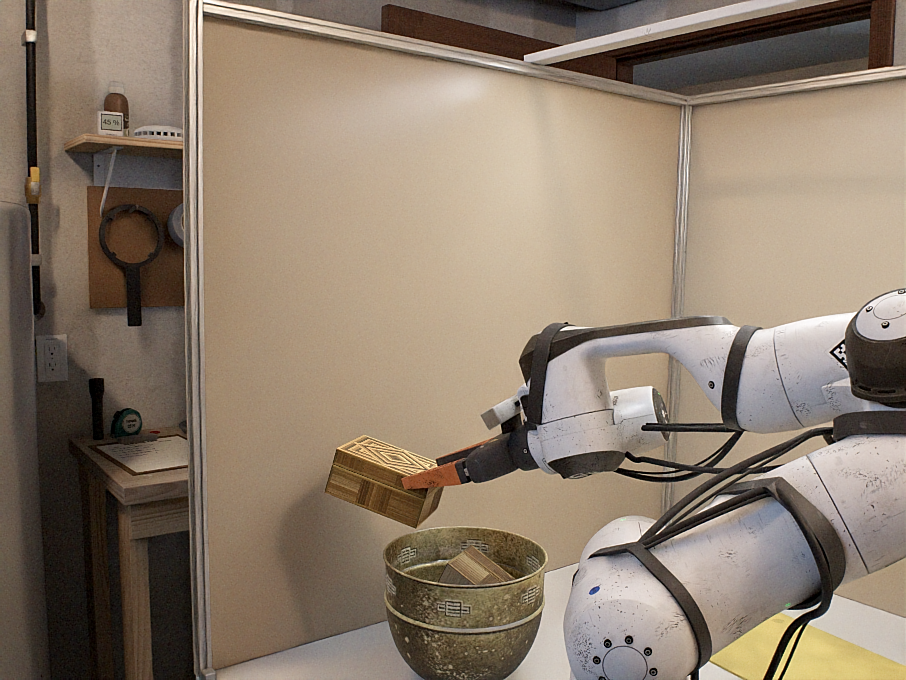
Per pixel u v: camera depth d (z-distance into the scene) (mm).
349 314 1370
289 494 1335
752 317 1737
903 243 1478
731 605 658
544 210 1612
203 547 1235
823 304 1609
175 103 2106
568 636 657
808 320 841
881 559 651
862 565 653
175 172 2125
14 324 1464
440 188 1456
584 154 1663
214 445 1249
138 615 1710
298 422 1332
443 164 1455
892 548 644
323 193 1318
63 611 2064
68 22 1932
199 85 1159
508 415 1126
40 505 1607
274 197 1268
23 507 1504
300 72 1272
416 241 1437
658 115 1789
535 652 1369
